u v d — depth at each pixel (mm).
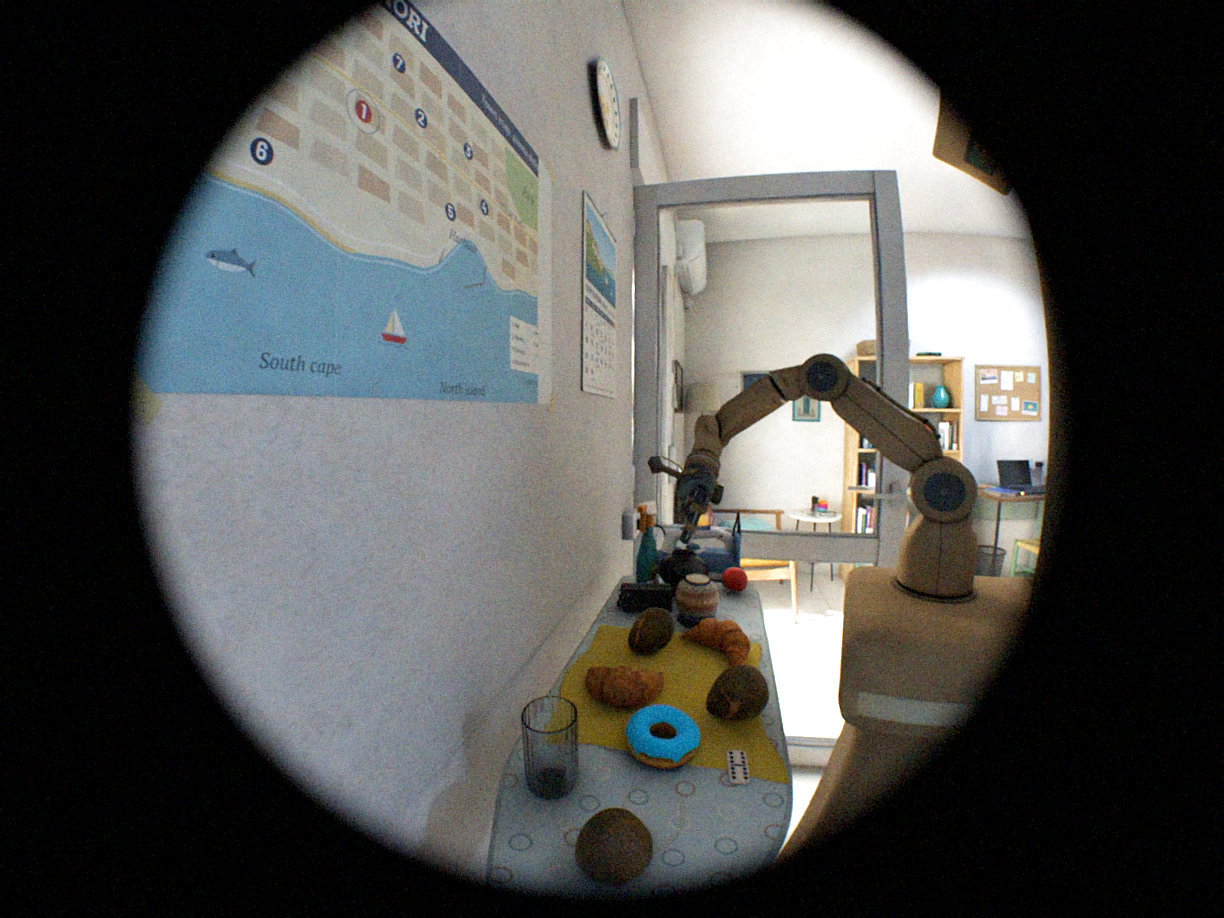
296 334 282
